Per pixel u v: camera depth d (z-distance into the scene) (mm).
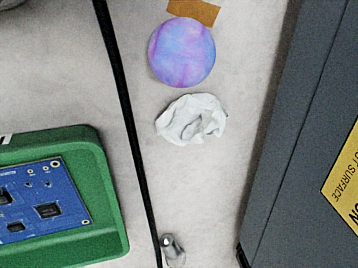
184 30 121
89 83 155
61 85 151
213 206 258
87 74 151
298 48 145
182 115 166
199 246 298
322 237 145
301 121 151
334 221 134
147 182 216
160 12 140
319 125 136
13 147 147
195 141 170
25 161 173
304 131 149
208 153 212
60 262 216
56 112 161
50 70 145
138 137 186
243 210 274
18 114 156
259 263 231
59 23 132
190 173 221
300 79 147
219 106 168
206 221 271
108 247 225
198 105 160
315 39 132
